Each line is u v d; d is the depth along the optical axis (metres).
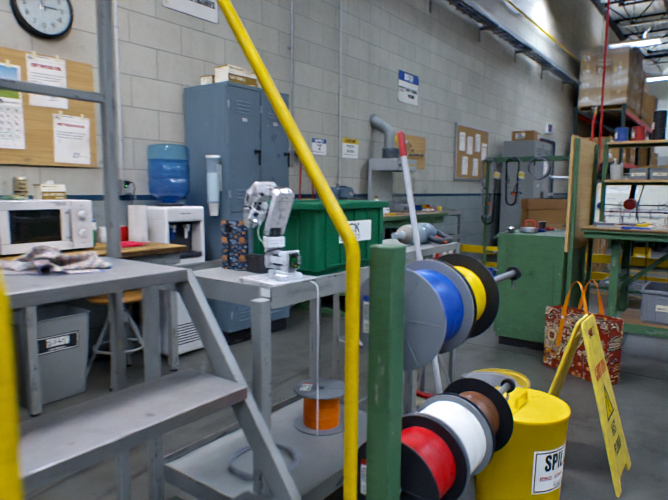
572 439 2.369
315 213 1.563
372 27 5.655
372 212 1.795
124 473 1.451
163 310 3.406
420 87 6.604
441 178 7.281
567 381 3.090
